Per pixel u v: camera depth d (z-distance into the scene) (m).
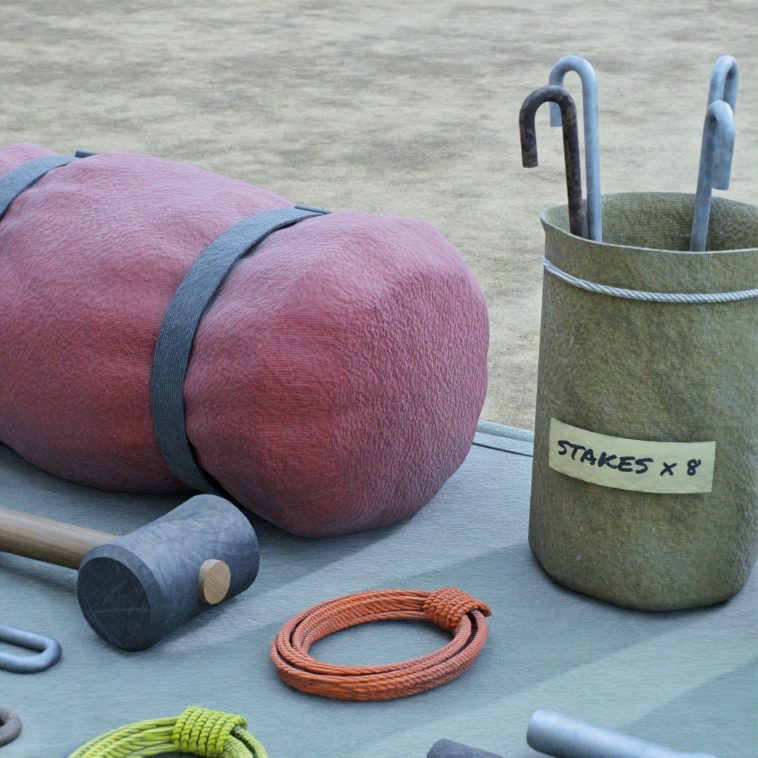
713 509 1.044
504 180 3.910
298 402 1.068
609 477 1.035
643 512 1.040
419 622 1.056
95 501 1.207
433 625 1.053
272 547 1.147
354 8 6.251
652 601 1.056
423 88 4.889
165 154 4.086
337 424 1.079
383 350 1.099
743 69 5.257
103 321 1.130
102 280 1.142
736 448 1.039
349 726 0.944
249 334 1.072
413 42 5.600
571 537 1.070
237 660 1.008
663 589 1.054
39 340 1.155
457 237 3.466
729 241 1.108
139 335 1.123
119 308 1.128
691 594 1.060
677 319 1.006
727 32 5.901
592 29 5.908
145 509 1.197
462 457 1.205
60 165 1.258
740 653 1.027
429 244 1.153
